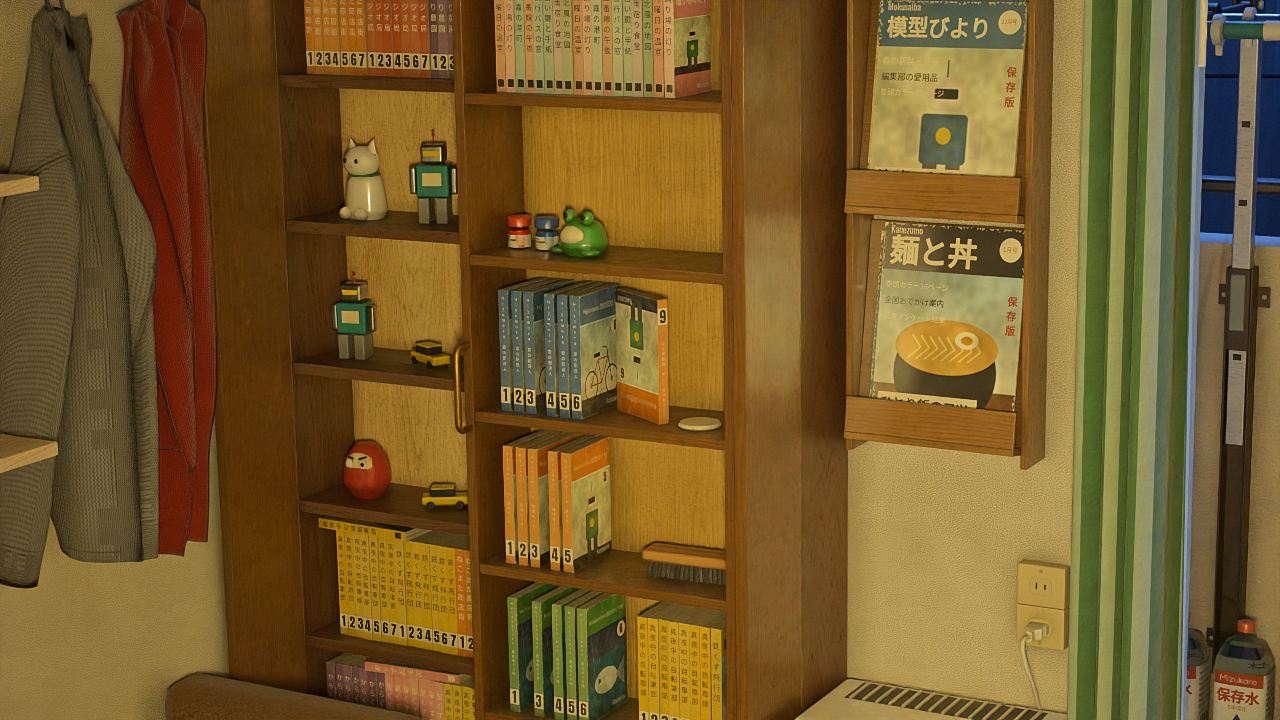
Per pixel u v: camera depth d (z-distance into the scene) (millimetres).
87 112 2982
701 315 3198
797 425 3158
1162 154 2889
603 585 3186
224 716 3298
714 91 3103
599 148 3228
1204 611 4582
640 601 3338
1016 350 3121
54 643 3212
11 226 2984
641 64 3034
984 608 3272
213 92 3367
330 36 3468
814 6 3089
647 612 3214
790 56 3037
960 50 3095
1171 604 3098
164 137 3161
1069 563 3195
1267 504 4478
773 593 3136
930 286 3180
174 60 3178
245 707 3284
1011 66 3060
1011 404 3125
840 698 3259
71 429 3033
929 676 3336
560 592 3312
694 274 3022
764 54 2968
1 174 2862
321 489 3685
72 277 2972
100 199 3005
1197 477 4537
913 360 3193
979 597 3273
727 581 3084
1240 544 4472
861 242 3209
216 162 3387
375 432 3729
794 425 3149
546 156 3273
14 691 3150
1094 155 2930
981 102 3081
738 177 2952
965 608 3287
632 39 3033
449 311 3612
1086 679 3083
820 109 3134
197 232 3258
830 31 3141
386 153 3614
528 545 3262
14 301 2993
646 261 3106
